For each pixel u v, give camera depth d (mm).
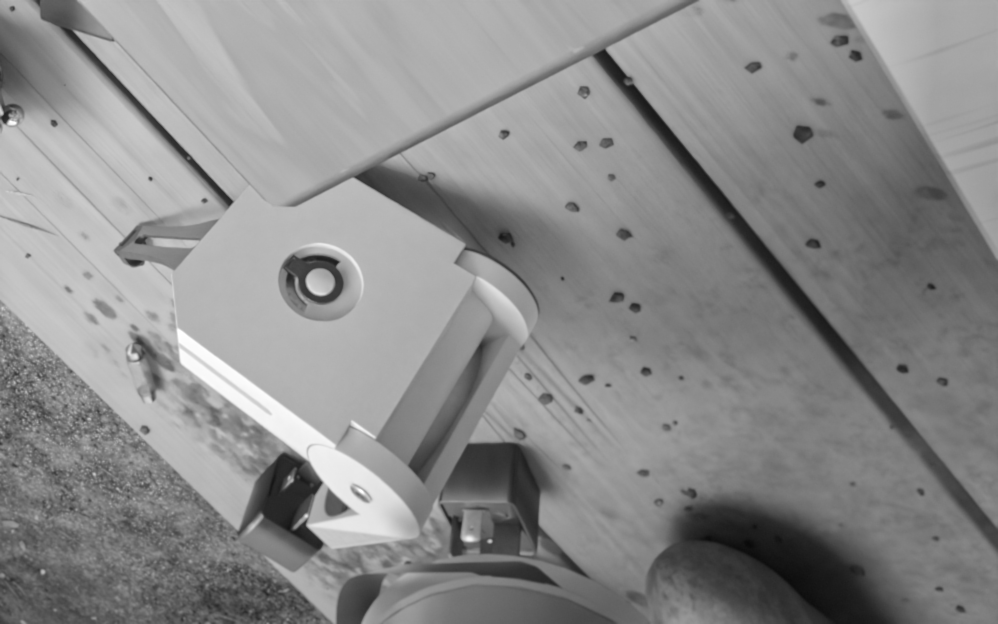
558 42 91
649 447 316
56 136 338
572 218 281
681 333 289
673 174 263
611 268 286
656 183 266
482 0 91
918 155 238
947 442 276
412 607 177
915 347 264
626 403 310
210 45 105
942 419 273
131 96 322
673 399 302
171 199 334
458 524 331
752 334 280
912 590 308
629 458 322
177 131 317
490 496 321
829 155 245
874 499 295
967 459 277
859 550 306
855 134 240
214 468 405
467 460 338
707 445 307
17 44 322
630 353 299
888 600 314
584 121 264
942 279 252
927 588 306
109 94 319
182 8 103
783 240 262
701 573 295
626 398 309
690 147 258
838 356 276
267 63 103
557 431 327
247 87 106
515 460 330
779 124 246
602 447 323
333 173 108
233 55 104
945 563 298
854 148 242
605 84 257
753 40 237
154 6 105
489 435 339
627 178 269
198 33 104
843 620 325
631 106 258
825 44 232
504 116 272
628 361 301
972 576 297
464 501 324
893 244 251
